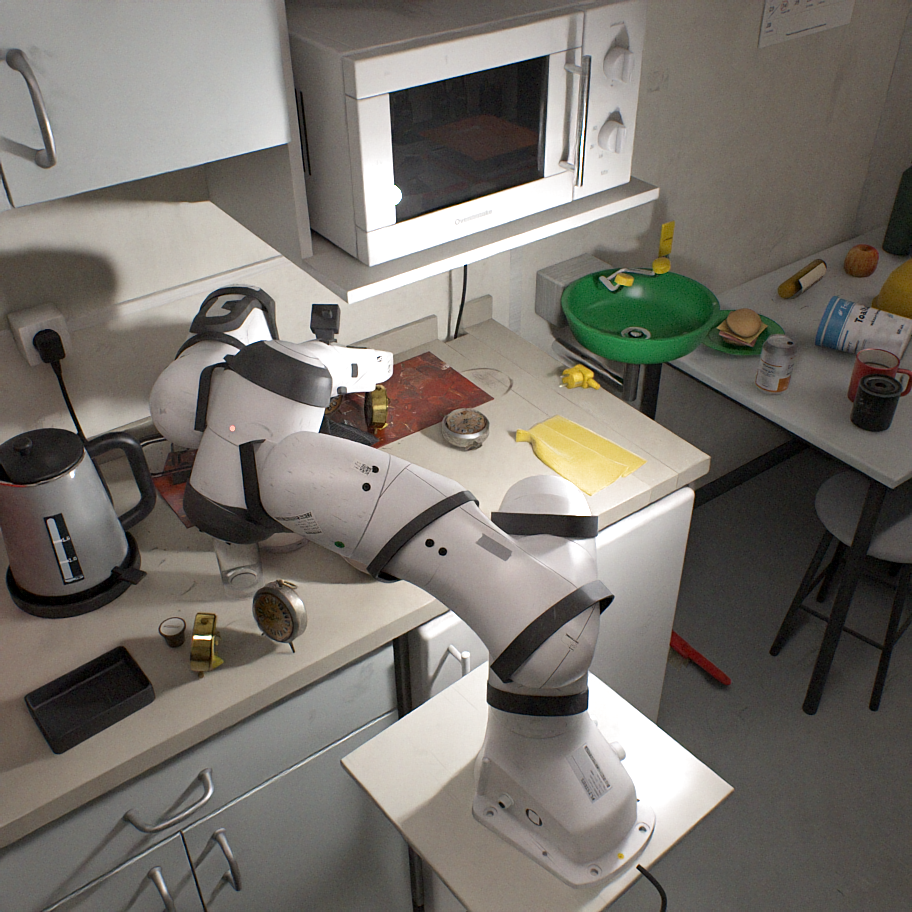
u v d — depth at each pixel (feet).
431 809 3.845
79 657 4.279
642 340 5.879
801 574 8.747
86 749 3.898
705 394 8.647
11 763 3.857
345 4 4.348
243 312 4.091
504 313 6.699
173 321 5.269
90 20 3.345
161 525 4.963
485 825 3.779
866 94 7.853
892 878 6.509
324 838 5.054
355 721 4.718
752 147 7.362
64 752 3.885
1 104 3.313
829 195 8.245
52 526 4.244
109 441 4.412
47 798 3.729
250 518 3.239
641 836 3.705
